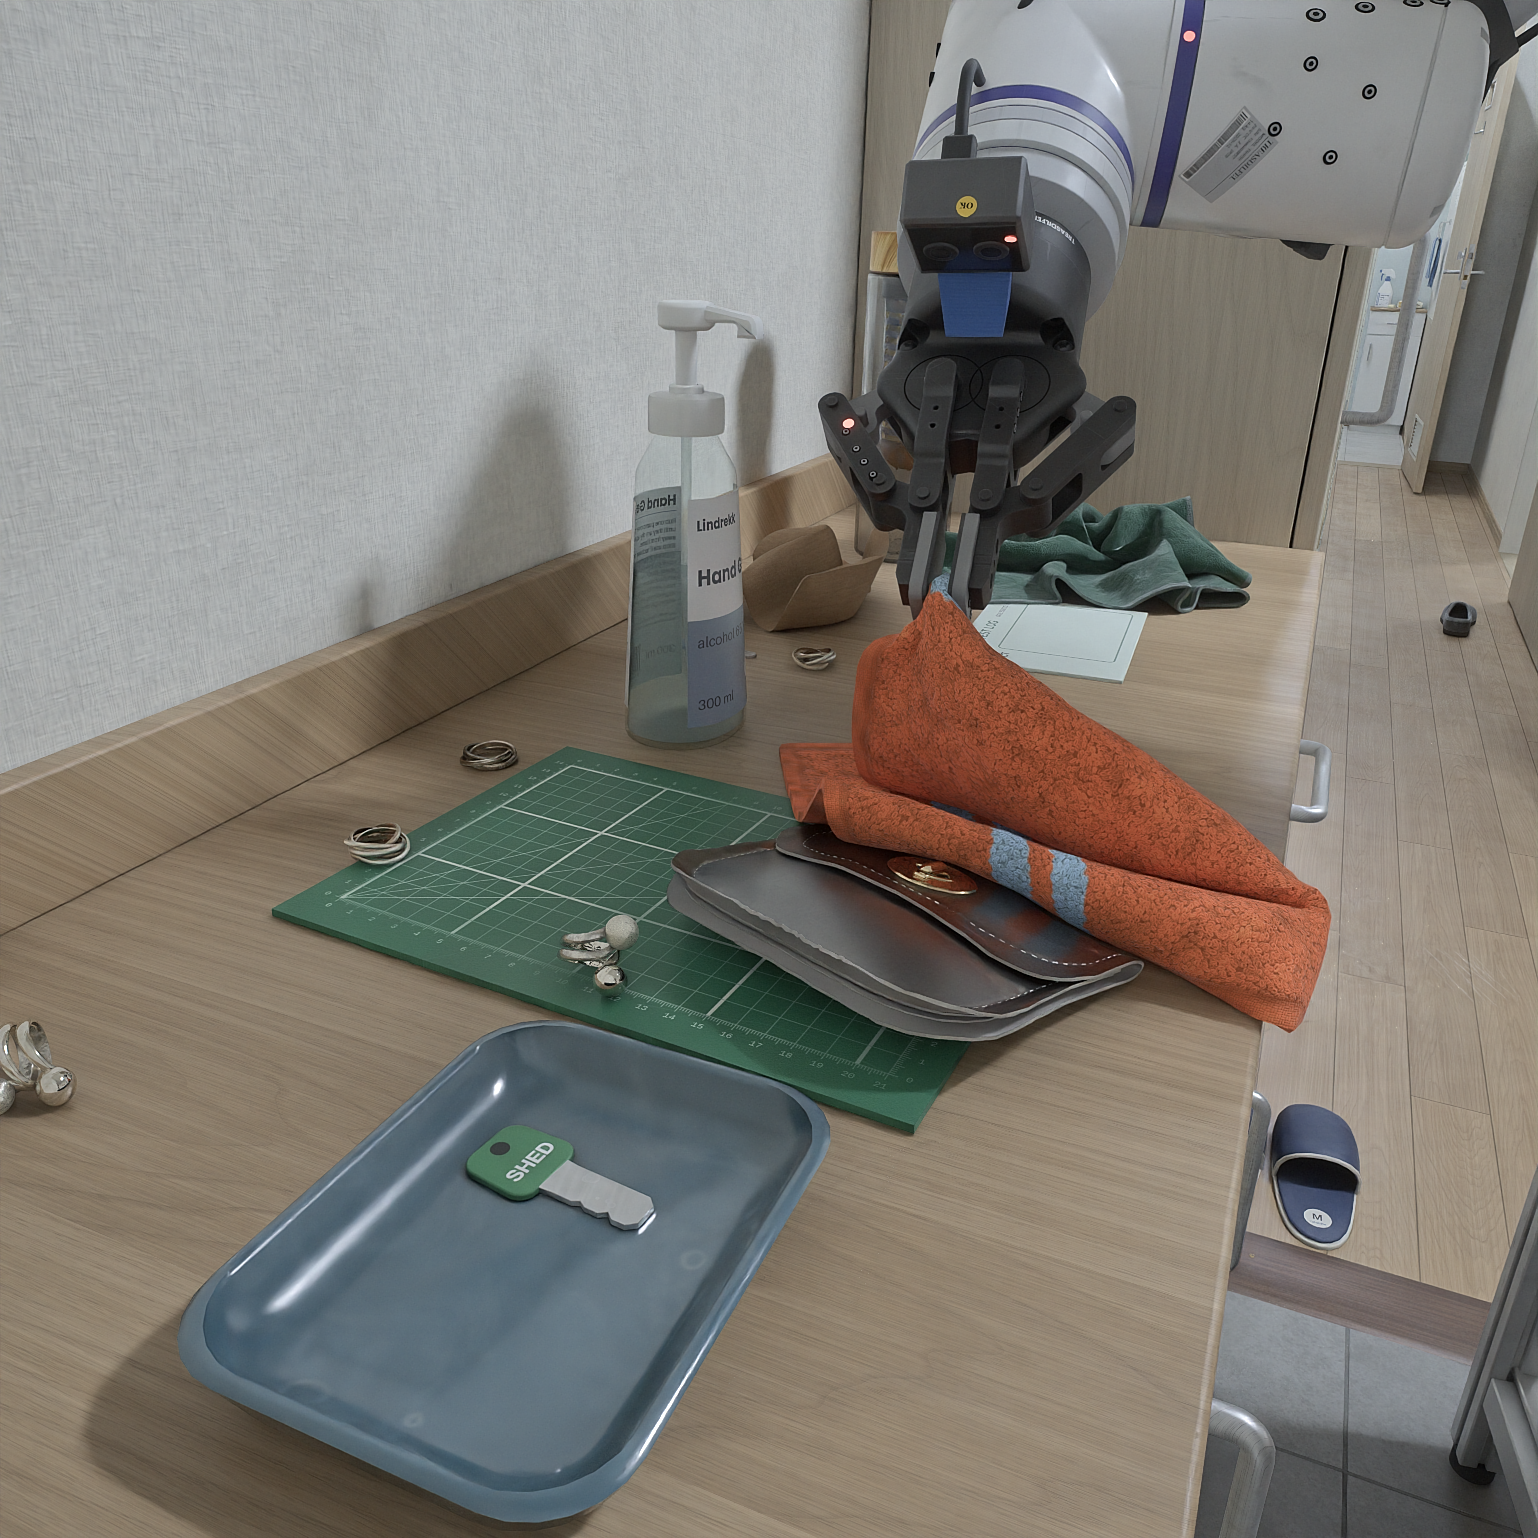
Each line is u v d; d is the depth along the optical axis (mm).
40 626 439
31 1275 294
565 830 508
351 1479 248
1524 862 2491
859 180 1059
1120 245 548
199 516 493
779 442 1002
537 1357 270
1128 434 490
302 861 485
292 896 460
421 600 627
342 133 526
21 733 440
